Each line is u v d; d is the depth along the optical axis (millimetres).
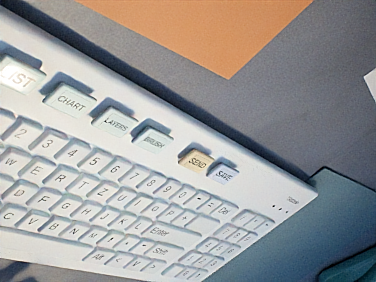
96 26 304
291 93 431
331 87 449
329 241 705
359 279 849
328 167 554
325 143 514
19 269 453
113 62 329
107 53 322
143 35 314
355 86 463
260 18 344
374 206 680
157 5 303
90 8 286
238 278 667
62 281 498
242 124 434
